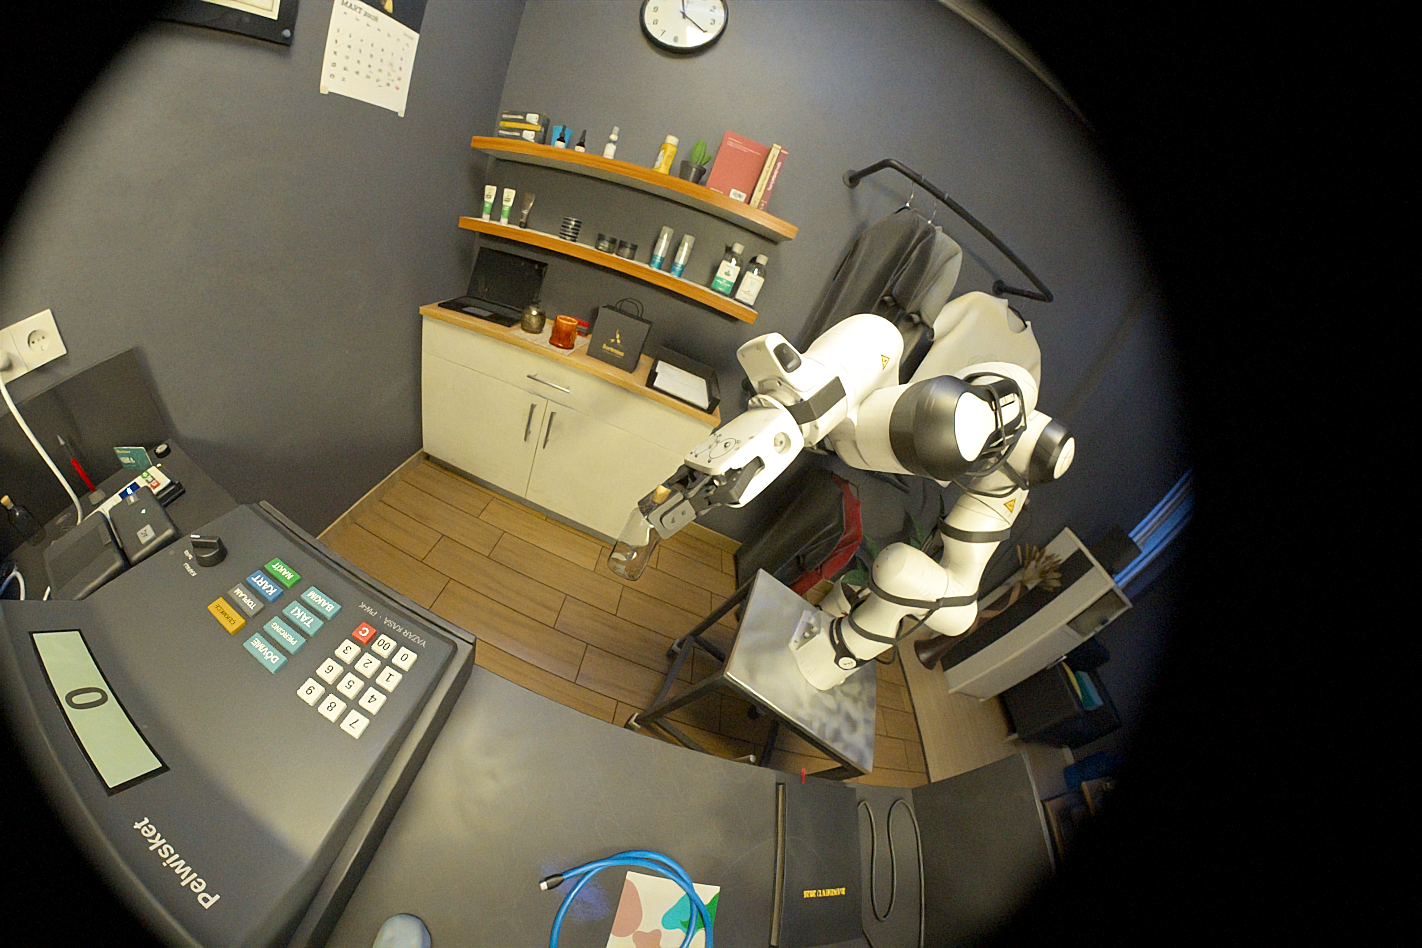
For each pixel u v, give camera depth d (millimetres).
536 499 1538
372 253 852
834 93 604
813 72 587
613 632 1268
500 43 724
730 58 651
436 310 1150
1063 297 544
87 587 167
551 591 1340
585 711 1011
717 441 324
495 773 305
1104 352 510
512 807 281
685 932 194
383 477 1420
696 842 278
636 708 1055
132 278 300
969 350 740
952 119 468
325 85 419
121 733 91
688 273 1138
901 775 912
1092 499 770
